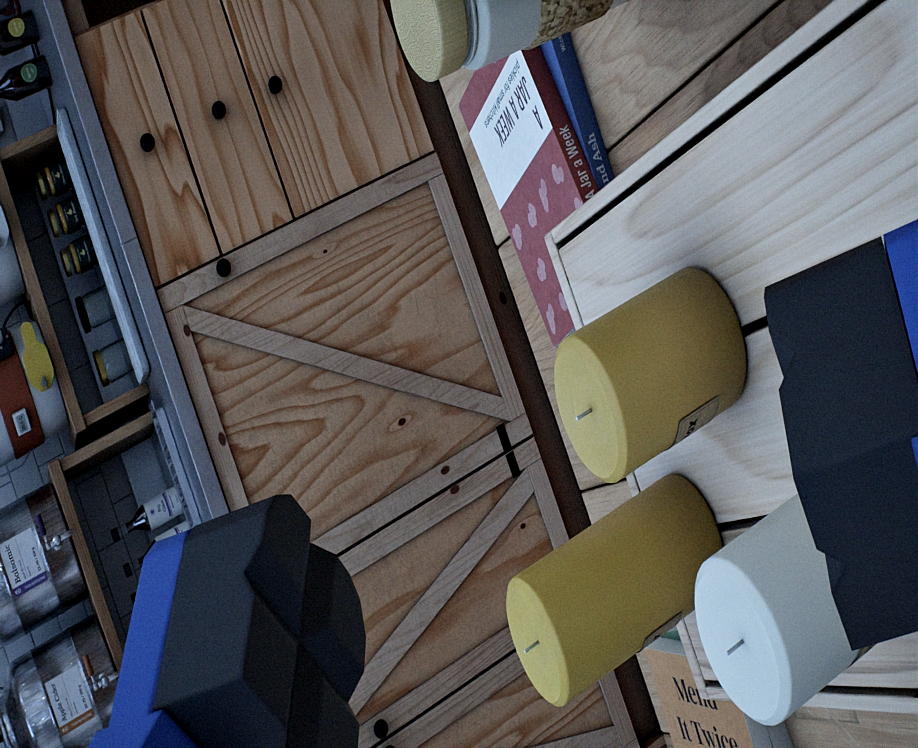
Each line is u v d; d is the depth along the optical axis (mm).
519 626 684
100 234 2743
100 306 3142
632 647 667
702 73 812
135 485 3116
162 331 2612
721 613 517
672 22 824
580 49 940
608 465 599
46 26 2670
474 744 2759
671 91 850
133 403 2902
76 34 2666
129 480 3112
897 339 79
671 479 700
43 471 3054
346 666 111
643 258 671
